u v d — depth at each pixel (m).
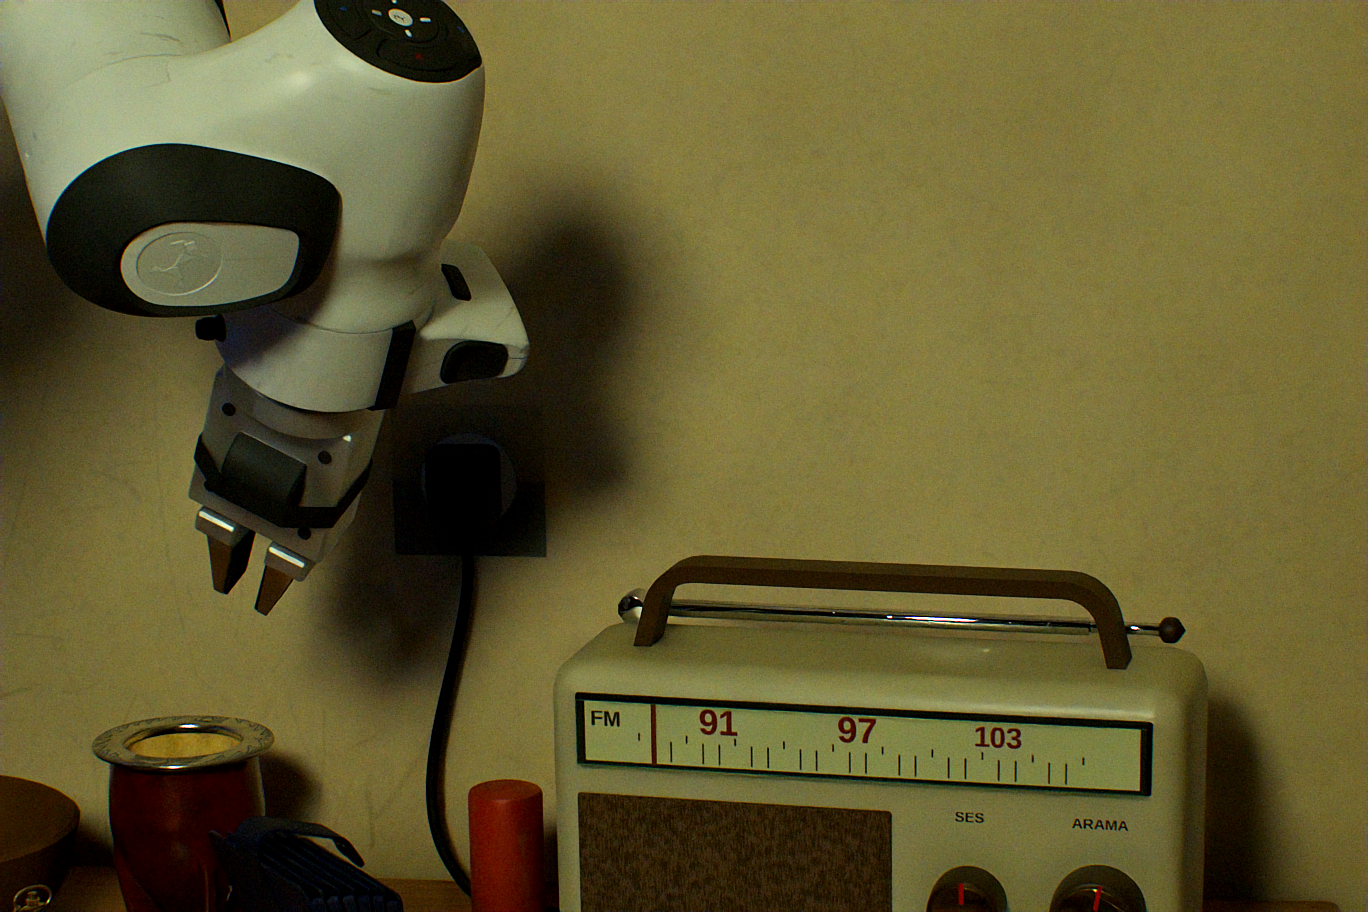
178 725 1.645
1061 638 1.649
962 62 1.602
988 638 1.655
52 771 1.741
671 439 1.658
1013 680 1.455
